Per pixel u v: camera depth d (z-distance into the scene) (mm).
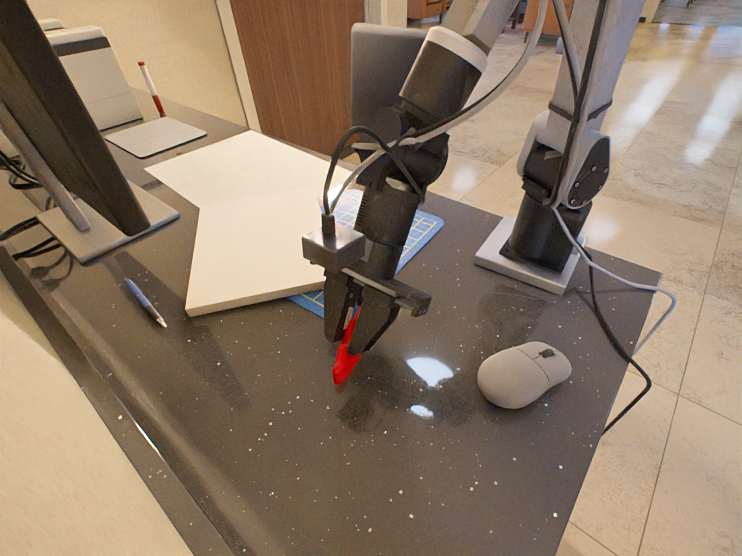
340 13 2135
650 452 1054
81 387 348
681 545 894
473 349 434
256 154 862
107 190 425
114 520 176
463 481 330
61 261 590
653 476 1008
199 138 948
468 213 646
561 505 313
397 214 342
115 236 615
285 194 685
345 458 349
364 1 2219
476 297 496
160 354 447
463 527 304
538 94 3389
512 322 462
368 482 332
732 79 3491
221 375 421
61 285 547
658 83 3489
